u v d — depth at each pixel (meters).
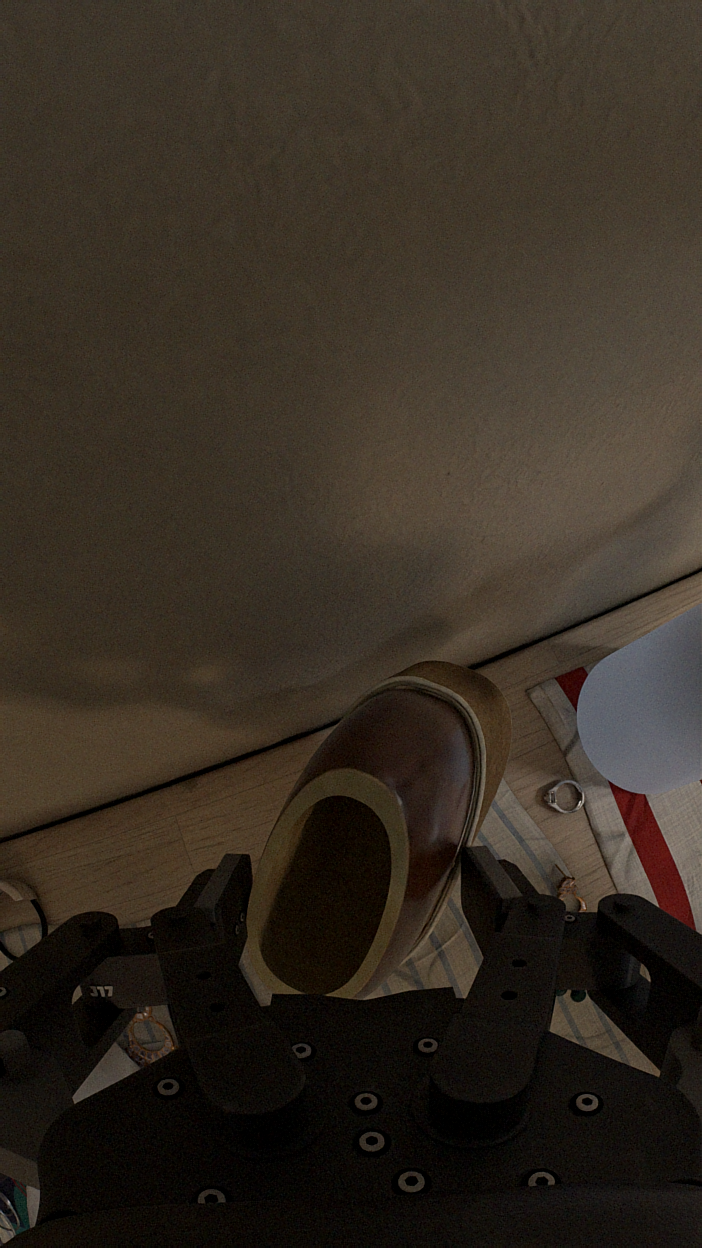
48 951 0.072
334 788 0.114
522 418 0.106
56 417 0.061
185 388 0.067
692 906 0.253
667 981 0.068
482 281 0.068
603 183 0.054
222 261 0.051
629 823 0.273
